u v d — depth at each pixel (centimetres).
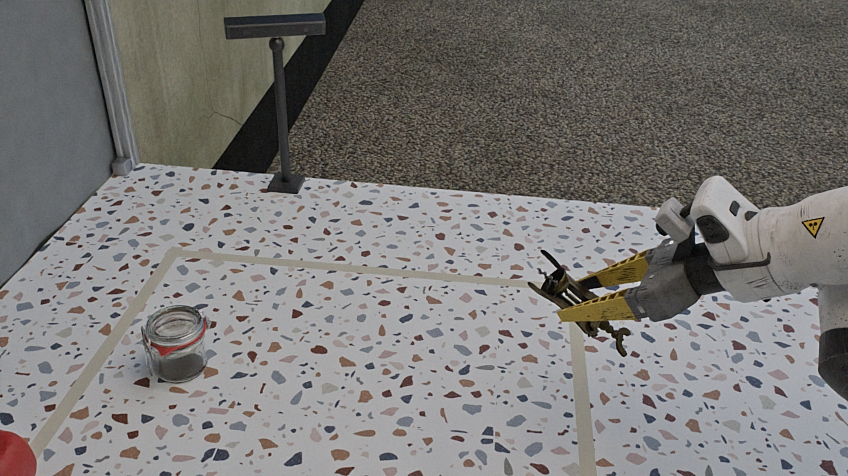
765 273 72.8
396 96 371.2
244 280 121.7
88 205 139.1
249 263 125.7
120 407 97.8
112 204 139.8
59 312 113.3
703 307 120.5
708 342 113.3
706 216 73.8
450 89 381.7
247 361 105.8
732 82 404.3
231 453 92.2
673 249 83.6
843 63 435.2
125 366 104.2
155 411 97.4
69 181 134.7
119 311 114.0
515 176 305.8
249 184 148.1
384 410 99.0
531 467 92.1
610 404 101.6
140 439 93.5
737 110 372.3
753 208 77.4
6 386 100.3
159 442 93.2
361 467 91.1
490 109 362.3
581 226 139.8
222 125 244.7
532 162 316.9
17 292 116.9
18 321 111.3
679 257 80.3
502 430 96.9
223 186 147.1
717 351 111.7
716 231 74.2
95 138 141.7
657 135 344.4
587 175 309.0
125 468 89.8
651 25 485.2
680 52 442.7
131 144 149.1
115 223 134.4
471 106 364.5
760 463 94.3
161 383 101.7
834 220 68.3
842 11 525.2
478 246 132.8
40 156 125.4
